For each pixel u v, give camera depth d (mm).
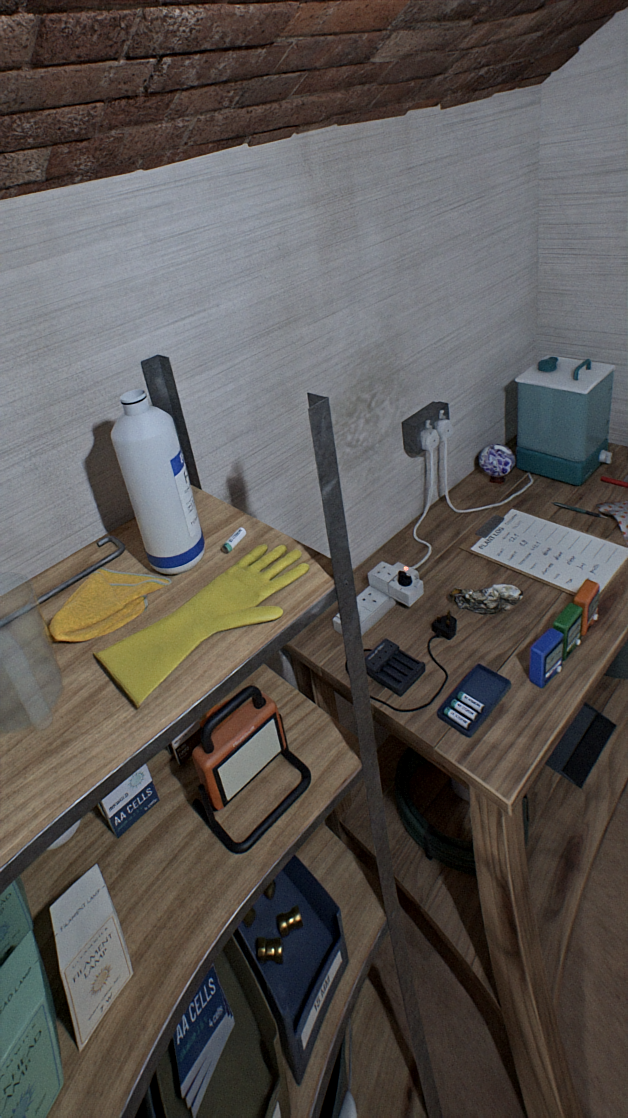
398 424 1530
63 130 734
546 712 1088
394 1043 1380
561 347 1869
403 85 1155
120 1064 753
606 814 1542
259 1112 1025
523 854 1129
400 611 1375
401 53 1023
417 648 1273
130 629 801
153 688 694
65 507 973
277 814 907
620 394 1787
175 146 922
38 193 840
